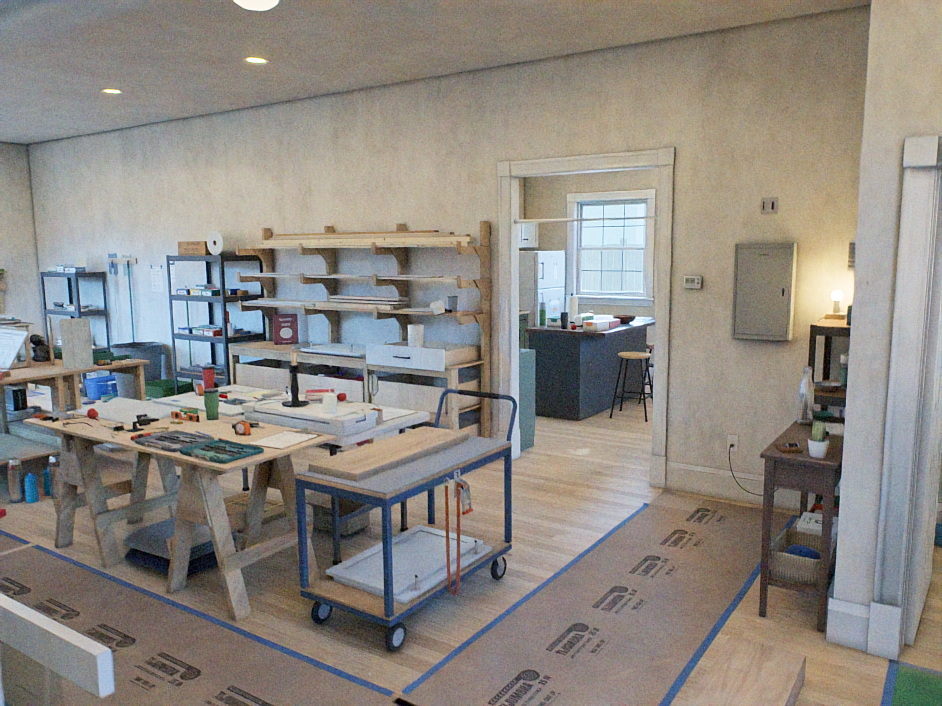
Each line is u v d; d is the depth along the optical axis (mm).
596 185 10299
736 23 4761
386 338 6814
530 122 5741
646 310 10121
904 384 3048
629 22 4722
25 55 5400
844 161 4591
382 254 6277
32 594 3858
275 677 3091
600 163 5454
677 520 4831
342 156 6838
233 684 3044
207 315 8203
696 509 5031
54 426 4186
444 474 3434
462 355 5977
